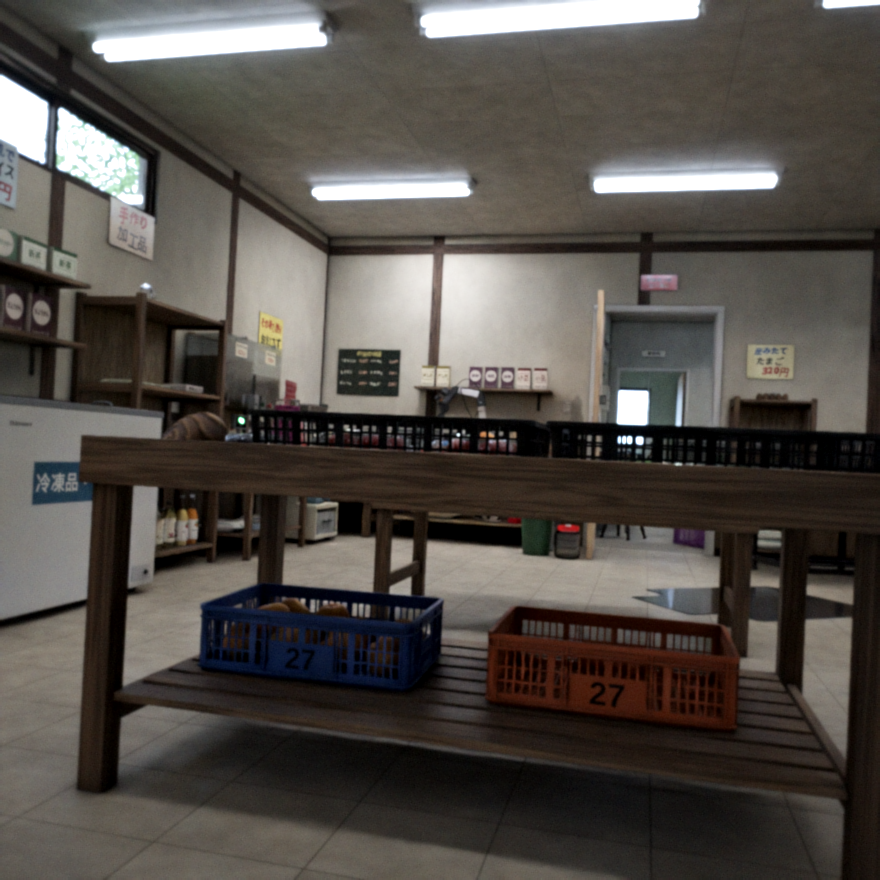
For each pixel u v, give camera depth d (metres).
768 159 5.236
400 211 6.777
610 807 1.794
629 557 6.466
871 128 4.688
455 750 2.091
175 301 5.285
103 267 4.579
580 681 1.754
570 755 1.526
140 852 1.499
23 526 3.194
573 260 7.187
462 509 3.526
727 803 1.845
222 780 1.835
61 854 1.478
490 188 6.077
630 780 1.951
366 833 1.617
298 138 5.273
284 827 1.625
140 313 4.272
